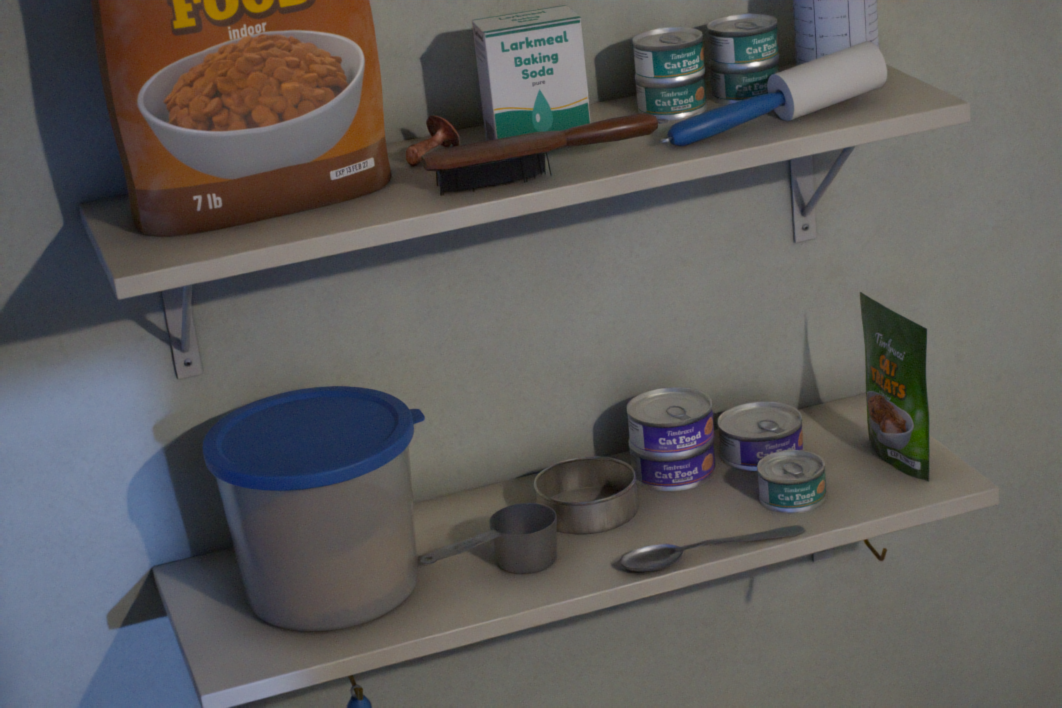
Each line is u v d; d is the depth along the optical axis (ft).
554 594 6.218
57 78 6.004
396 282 6.574
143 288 5.549
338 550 6.074
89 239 6.202
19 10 5.902
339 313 6.548
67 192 6.131
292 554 6.080
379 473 6.792
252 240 5.690
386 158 5.993
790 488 6.502
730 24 6.424
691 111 6.326
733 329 7.036
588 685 7.357
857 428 7.041
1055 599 7.918
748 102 6.111
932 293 7.246
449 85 6.400
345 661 6.003
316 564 6.052
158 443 6.504
